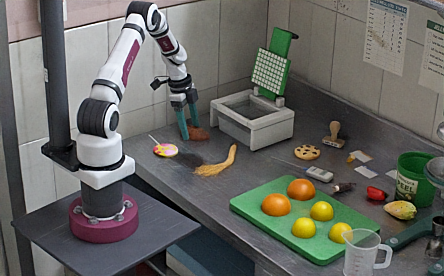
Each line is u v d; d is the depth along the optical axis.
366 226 1.799
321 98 2.313
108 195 1.742
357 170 2.072
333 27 2.239
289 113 2.188
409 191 1.893
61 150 1.749
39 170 2.118
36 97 2.021
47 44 1.632
